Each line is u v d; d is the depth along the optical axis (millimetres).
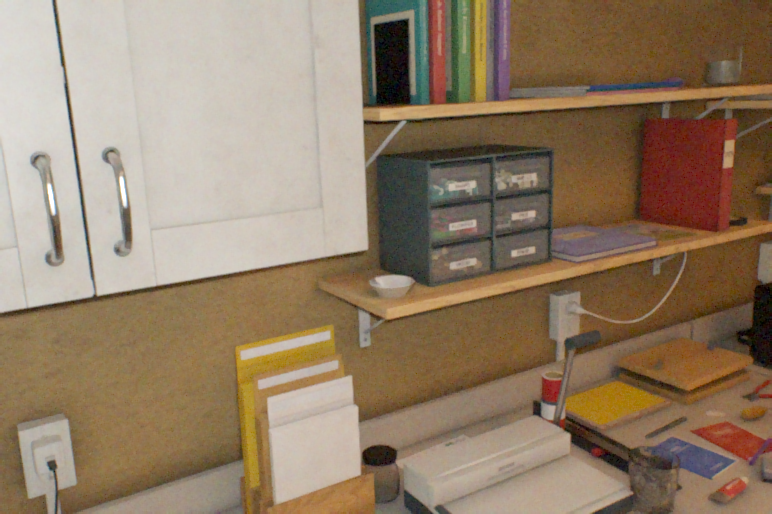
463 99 1228
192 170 905
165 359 1254
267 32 925
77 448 1202
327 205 1006
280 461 1180
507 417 1650
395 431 1506
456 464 1275
